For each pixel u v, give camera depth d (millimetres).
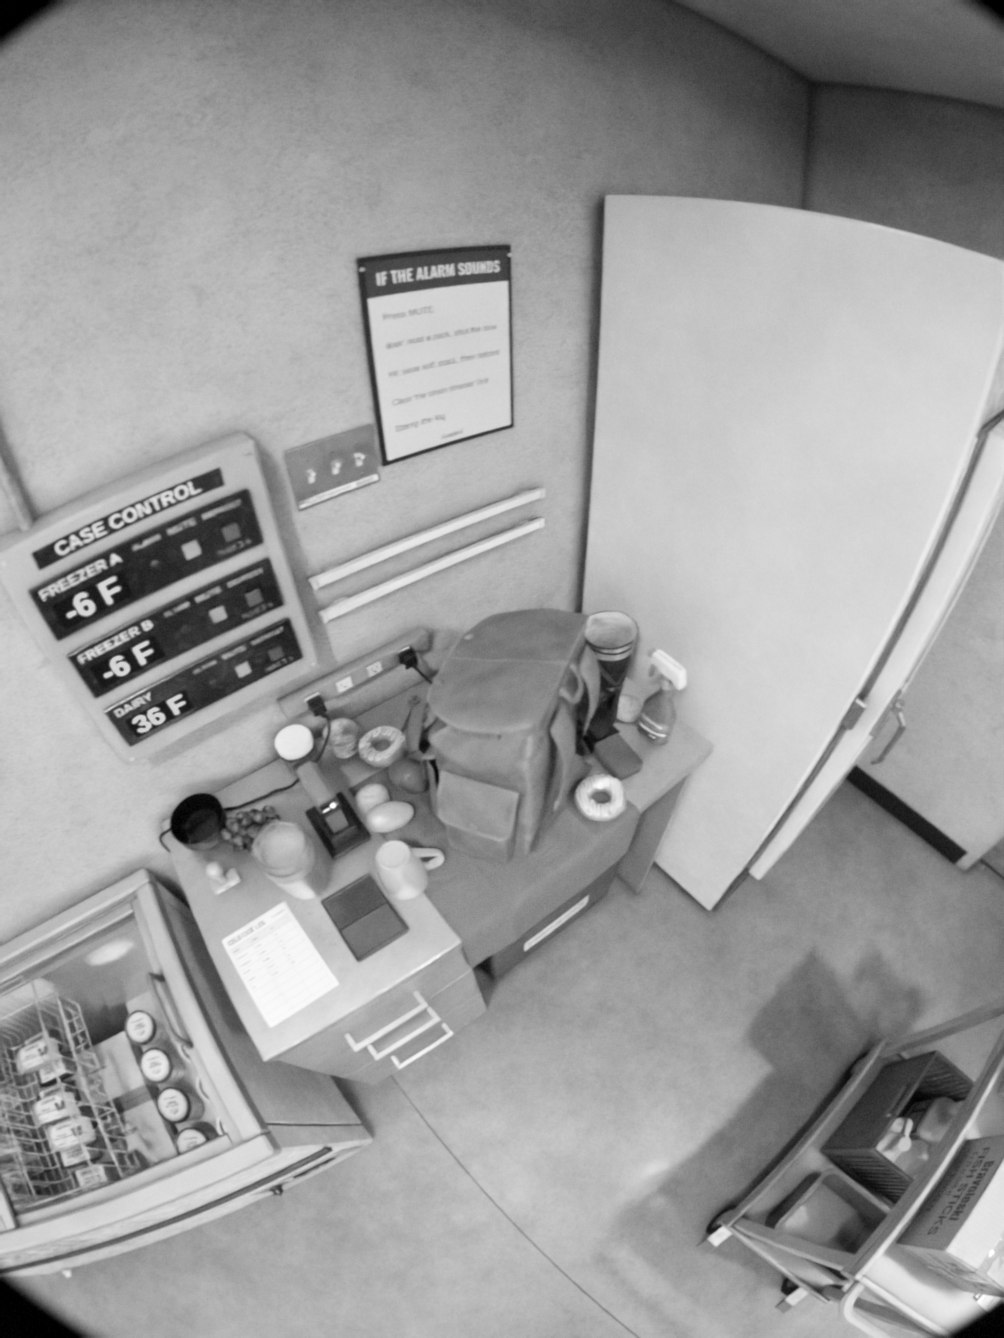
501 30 521
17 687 692
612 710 1234
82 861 939
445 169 670
